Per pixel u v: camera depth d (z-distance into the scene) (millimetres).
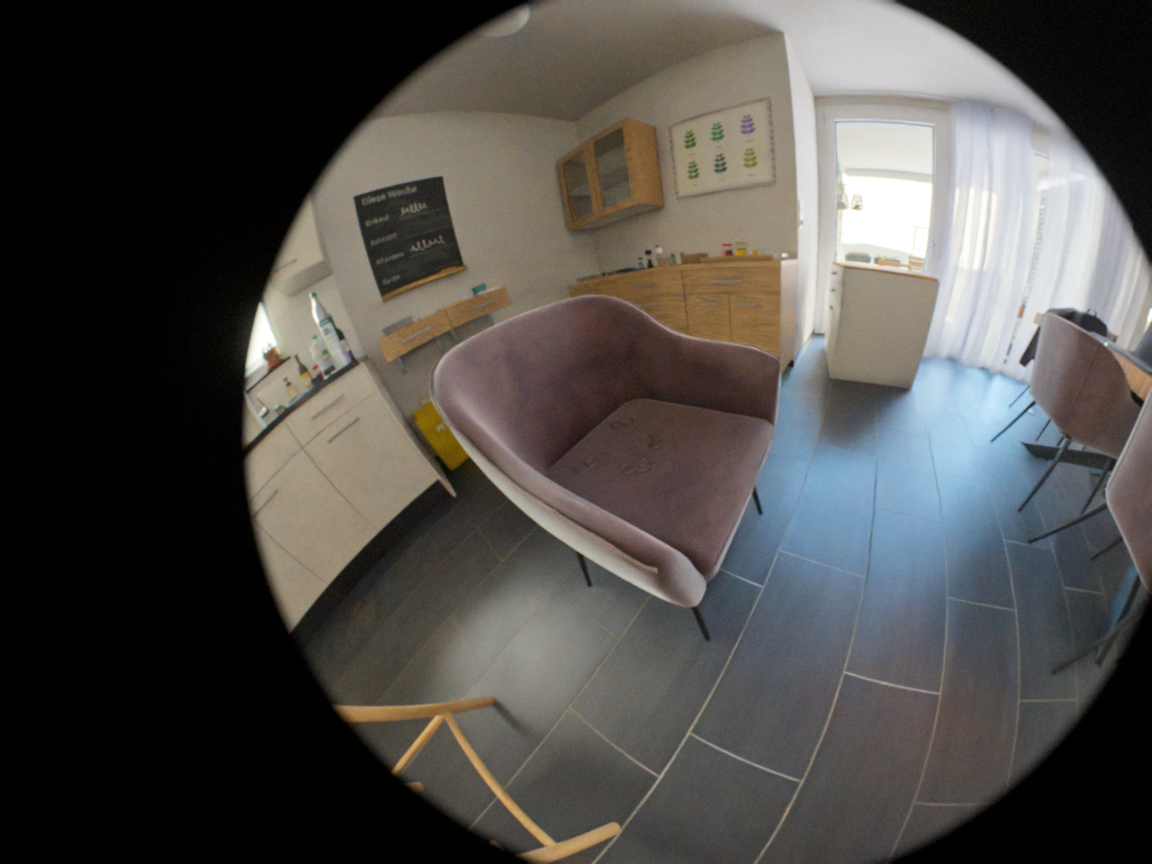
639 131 1114
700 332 1645
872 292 1325
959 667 400
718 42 617
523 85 631
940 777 186
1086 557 424
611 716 438
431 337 956
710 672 541
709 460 529
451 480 1204
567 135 1308
